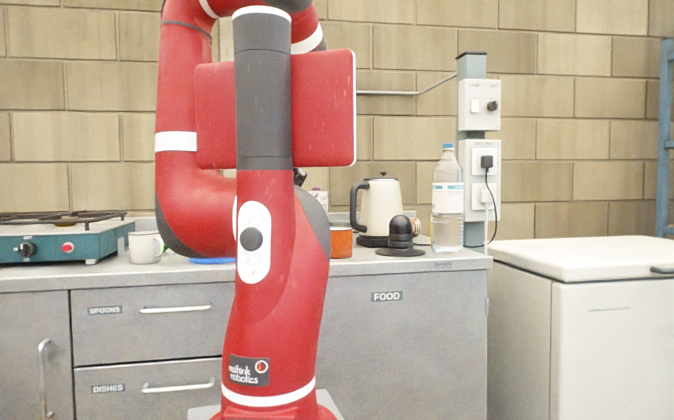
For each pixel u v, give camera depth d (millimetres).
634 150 2176
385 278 1192
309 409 616
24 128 1714
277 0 707
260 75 584
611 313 1328
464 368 1246
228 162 666
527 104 2067
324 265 642
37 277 1028
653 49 2164
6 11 1687
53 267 1138
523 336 1492
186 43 729
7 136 1705
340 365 1184
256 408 582
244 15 583
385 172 1472
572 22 2081
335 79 607
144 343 1096
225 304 1124
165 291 1097
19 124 1711
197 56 739
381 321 1197
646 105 2175
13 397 1052
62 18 1717
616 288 1327
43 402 1025
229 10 742
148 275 1069
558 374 1322
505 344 1601
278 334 586
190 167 721
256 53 583
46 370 1061
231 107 657
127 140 1779
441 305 1224
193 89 728
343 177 1938
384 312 1197
